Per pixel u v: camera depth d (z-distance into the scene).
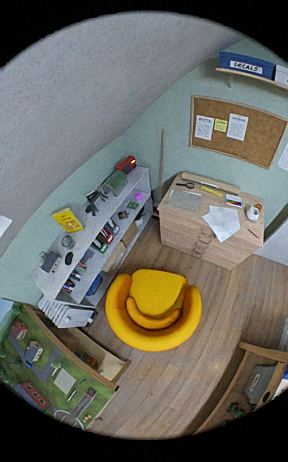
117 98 0.485
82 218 1.249
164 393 0.892
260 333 1.095
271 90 0.474
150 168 1.727
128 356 1.202
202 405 0.717
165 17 0.103
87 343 1.169
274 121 0.631
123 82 0.375
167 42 0.224
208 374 0.962
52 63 0.116
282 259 1.432
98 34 0.105
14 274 0.824
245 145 0.930
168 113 1.053
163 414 0.704
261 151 0.880
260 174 1.050
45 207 0.979
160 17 0.101
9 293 0.784
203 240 1.344
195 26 0.155
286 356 0.430
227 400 0.591
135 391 0.930
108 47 0.158
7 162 0.250
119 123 0.923
